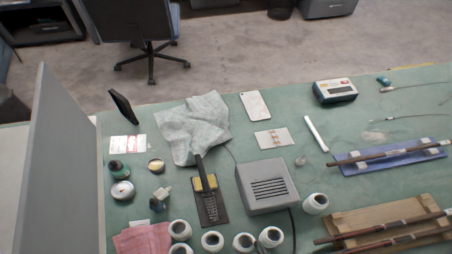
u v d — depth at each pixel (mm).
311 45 2508
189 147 808
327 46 2504
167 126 919
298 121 959
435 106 1007
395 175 847
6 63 2265
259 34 2585
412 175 848
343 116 974
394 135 932
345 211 782
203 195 735
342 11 2671
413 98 1027
